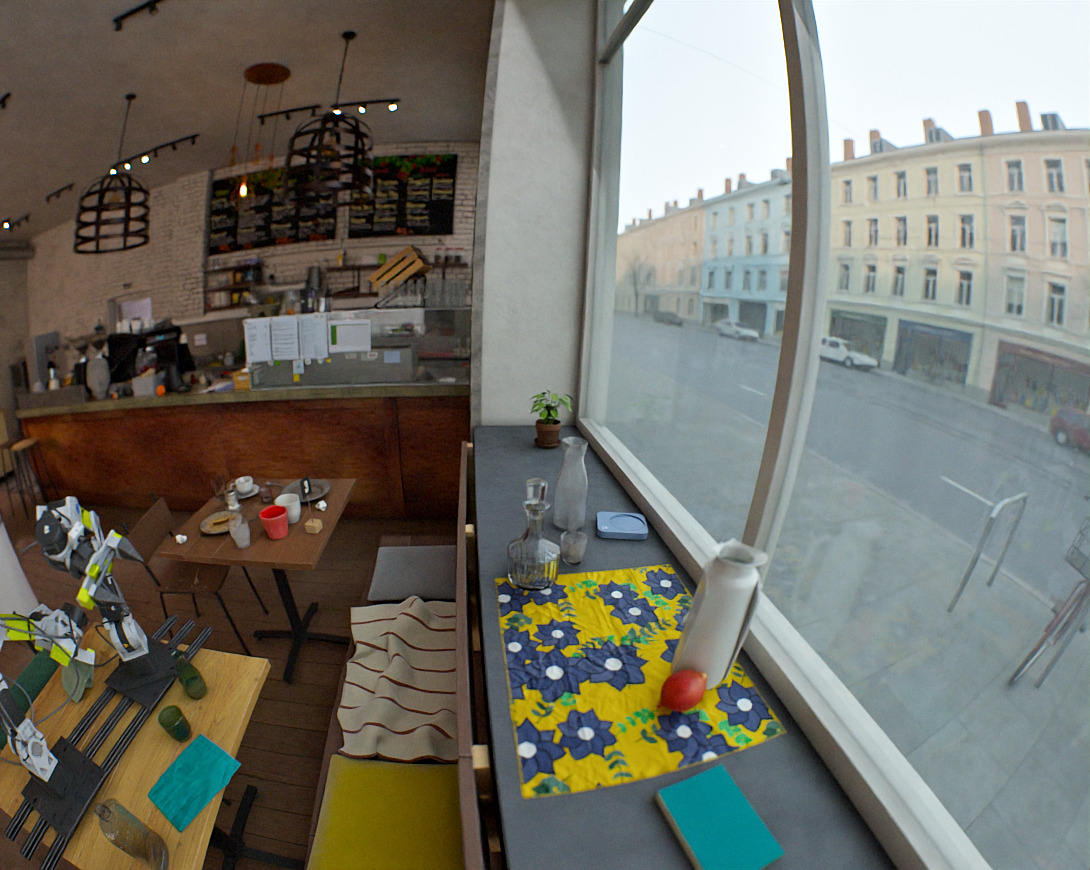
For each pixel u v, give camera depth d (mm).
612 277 1934
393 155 4394
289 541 1319
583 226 1829
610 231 1856
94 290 3839
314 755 1164
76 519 430
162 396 2307
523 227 1787
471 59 2532
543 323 1955
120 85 1283
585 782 475
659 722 578
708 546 1012
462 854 642
